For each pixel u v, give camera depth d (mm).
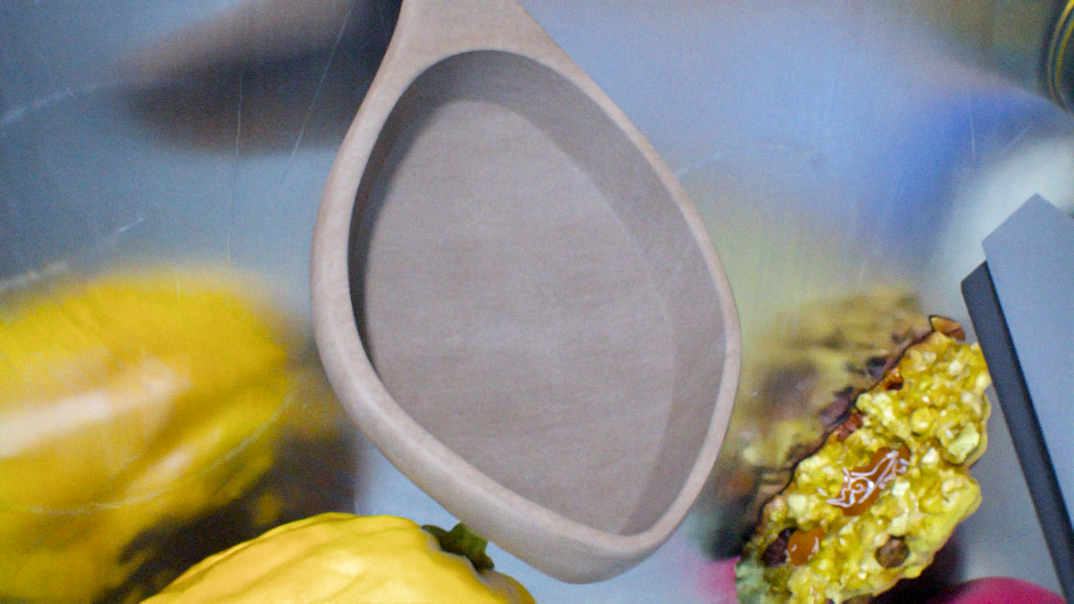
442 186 315
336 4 313
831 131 387
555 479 301
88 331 323
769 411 423
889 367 437
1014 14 395
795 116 379
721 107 368
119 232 316
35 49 291
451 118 319
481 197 318
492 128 322
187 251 325
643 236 325
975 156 413
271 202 328
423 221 311
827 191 395
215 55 307
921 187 409
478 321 310
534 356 311
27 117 296
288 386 351
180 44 303
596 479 304
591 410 311
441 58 307
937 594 485
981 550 498
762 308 404
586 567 286
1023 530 503
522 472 299
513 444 302
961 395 418
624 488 304
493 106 322
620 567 286
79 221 311
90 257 315
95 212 311
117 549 351
